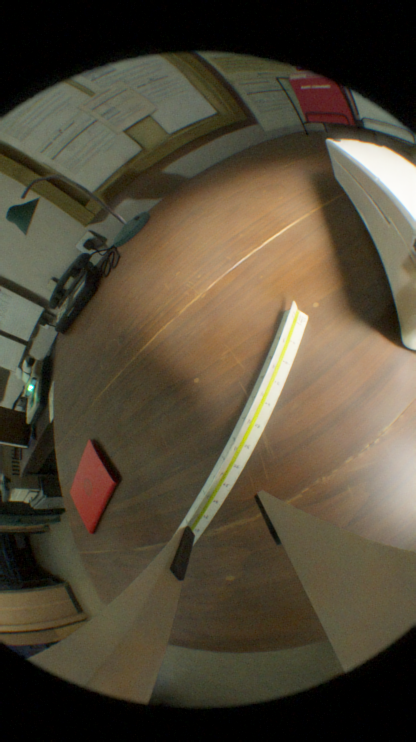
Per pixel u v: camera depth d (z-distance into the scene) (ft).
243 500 0.486
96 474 0.817
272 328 0.588
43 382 2.119
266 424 0.521
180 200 1.405
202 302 0.787
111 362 1.044
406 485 0.249
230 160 1.332
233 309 0.691
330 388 0.448
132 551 0.621
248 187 0.918
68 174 1.008
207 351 0.701
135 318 1.036
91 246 1.890
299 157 0.767
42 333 2.515
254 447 0.520
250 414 0.493
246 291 0.682
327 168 0.596
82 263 1.643
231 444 0.538
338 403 0.427
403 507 0.231
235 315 0.679
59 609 2.914
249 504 0.473
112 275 1.525
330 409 0.435
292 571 0.330
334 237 0.523
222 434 0.583
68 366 1.466
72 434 1.119
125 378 0.924
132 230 1.585
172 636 0.353
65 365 1.525
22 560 7.809
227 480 0.511
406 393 0.316
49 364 2.388
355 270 0.460
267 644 0.199
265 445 0.505
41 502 3.270
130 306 1.116
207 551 0.479
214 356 0.679
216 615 0.353
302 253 0.589
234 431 0.556
